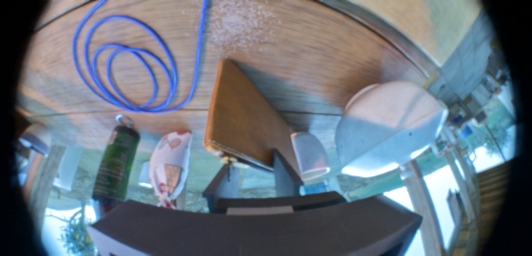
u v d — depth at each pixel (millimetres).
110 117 149
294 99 192
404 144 105
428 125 88
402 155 113
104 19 53
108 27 62
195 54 116
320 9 93
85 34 52
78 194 1780
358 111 152
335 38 118
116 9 54
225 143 75
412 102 101
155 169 166
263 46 122
